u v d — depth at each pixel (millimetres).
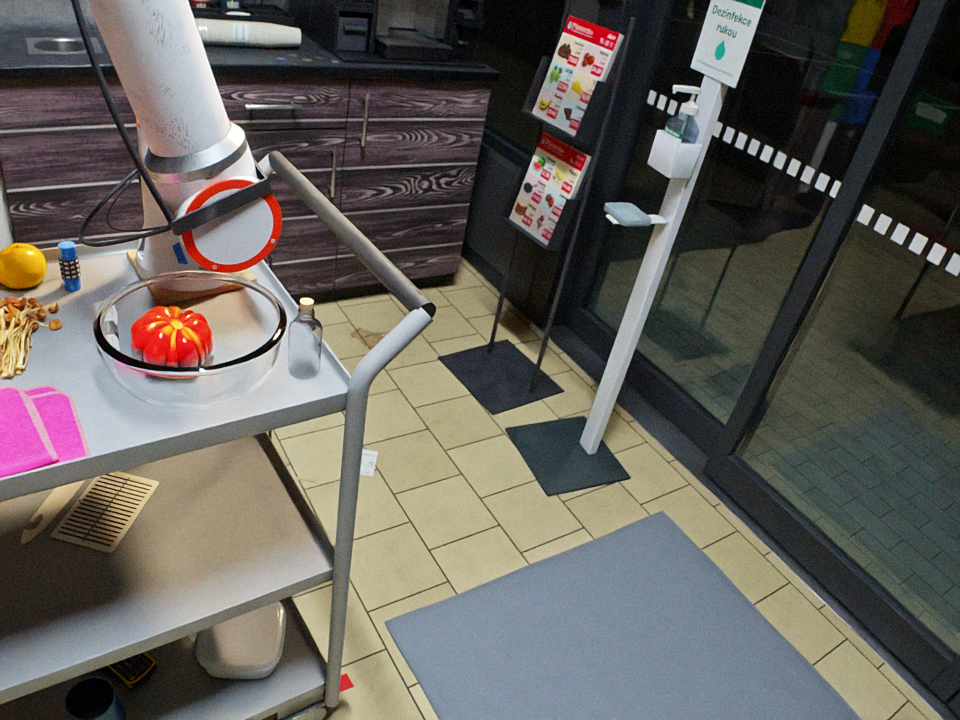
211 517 1038
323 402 782
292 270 2372
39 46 1767
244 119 1982
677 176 1585
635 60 2184
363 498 1850
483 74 2279
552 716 1432
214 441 723
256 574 971
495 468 2038
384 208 2423
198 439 709
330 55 2104
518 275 2776
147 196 868
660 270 1775
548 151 2016
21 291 868
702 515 2027
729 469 2083
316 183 2228
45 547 933
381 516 1811
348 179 2281
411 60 2174
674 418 2352
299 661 1213
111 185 1886
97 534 967
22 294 864
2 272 844
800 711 1528
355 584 1624
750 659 1629
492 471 2025
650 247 1776
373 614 1567
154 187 684
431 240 2617
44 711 1043
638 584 1768
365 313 2593
